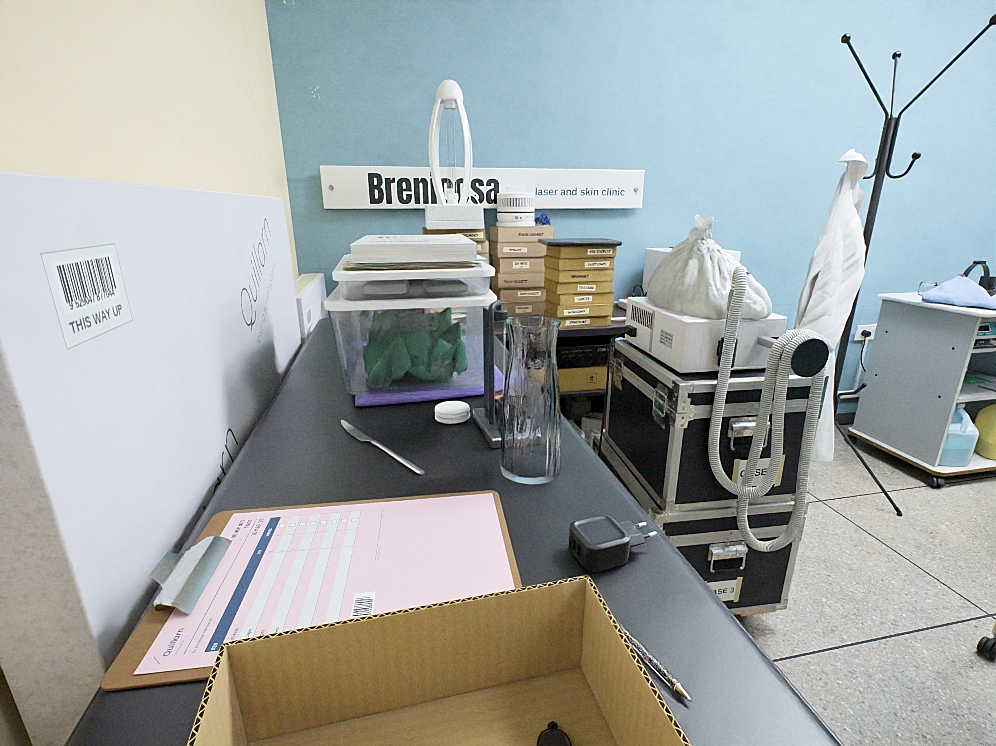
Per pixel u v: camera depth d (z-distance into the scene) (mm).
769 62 2212
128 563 502
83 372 451
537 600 351
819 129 2356
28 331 386
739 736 335
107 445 480
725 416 1261
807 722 345
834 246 1953
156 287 603
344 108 1922
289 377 1047
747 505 1297
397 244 846
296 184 1965
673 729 255
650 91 2142
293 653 315
